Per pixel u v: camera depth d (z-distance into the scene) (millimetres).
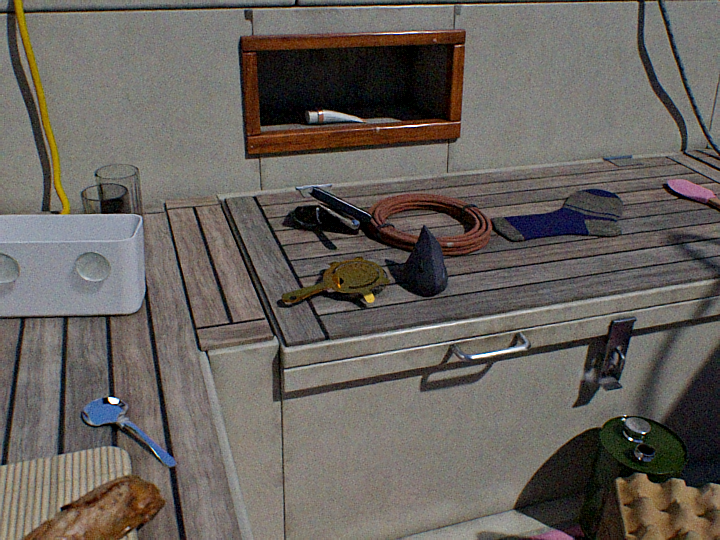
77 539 567
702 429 1284
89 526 575
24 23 1087
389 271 1063
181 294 986
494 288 1030
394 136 1376
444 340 966
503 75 1412
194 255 1089
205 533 630
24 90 1153
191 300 974
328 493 1057
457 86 1379
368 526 1119
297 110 1519
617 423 1141
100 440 729
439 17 1327
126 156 1242
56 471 682
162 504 624
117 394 794
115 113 1210
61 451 715
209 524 638
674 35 1453
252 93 1260
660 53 1508
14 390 797
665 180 1432
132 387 805
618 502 939
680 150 1620
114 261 888
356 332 920
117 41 1170
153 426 750
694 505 953
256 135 1294
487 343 994
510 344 1008
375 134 1362
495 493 1181
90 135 1210
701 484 1279
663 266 1103
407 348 956
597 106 1507
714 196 1327
